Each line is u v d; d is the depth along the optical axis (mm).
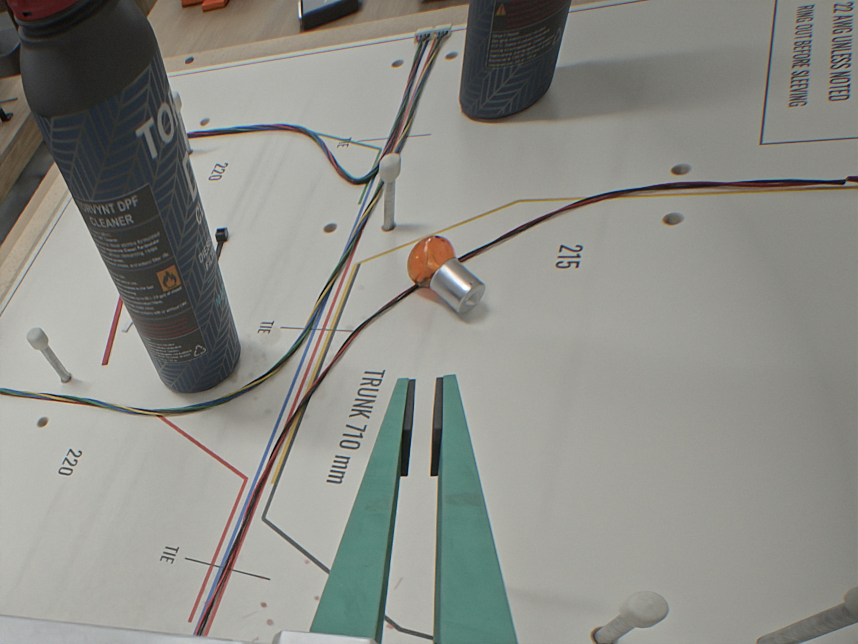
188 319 247
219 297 251
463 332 258
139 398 305
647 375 224
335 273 294
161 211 203
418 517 229
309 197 329
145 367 314
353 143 336
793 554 184
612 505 208
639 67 291
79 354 336
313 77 377
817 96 251
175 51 488
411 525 229
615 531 204
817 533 185
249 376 287
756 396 208
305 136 354
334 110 355
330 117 354
